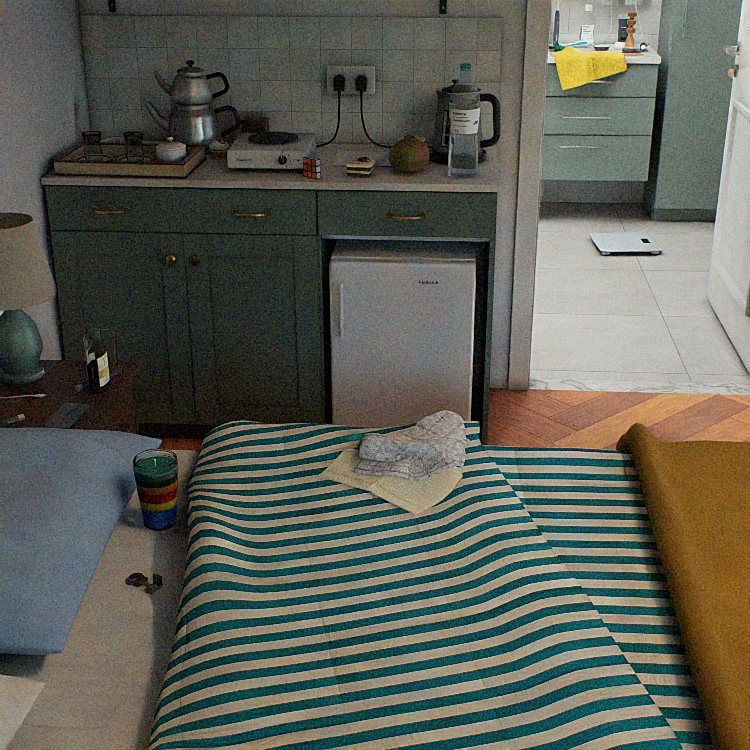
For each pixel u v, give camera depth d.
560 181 6.424
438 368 3.560
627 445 2.407
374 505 2.129
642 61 5.673
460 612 1.822
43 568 1.845
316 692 1.647
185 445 3.752
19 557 1.848
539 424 3.886
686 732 1.616
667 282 5.213
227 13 3.704
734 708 1.559
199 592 1.837
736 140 4.514
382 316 3.505
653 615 1.867
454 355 3.539
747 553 1.998
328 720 1.593
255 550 1.979
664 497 2.073
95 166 3.410
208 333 3.575
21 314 2.822
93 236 3.476
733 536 2.048
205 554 1.916
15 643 1.756
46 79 3.455
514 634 1.760
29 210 3.344
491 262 3.436
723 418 3.925
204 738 1.558
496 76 3.708
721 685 1.597
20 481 2.065
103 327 3.602
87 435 2.248
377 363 3.568
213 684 1.662
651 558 2.021
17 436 2.220
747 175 4.327
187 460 2.401
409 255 3.500
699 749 1.585
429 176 3.412
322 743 1.551
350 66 3.708
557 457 2.346
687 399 4.066
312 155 3.565
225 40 3.726
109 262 3.514
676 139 5.892
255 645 1.745
